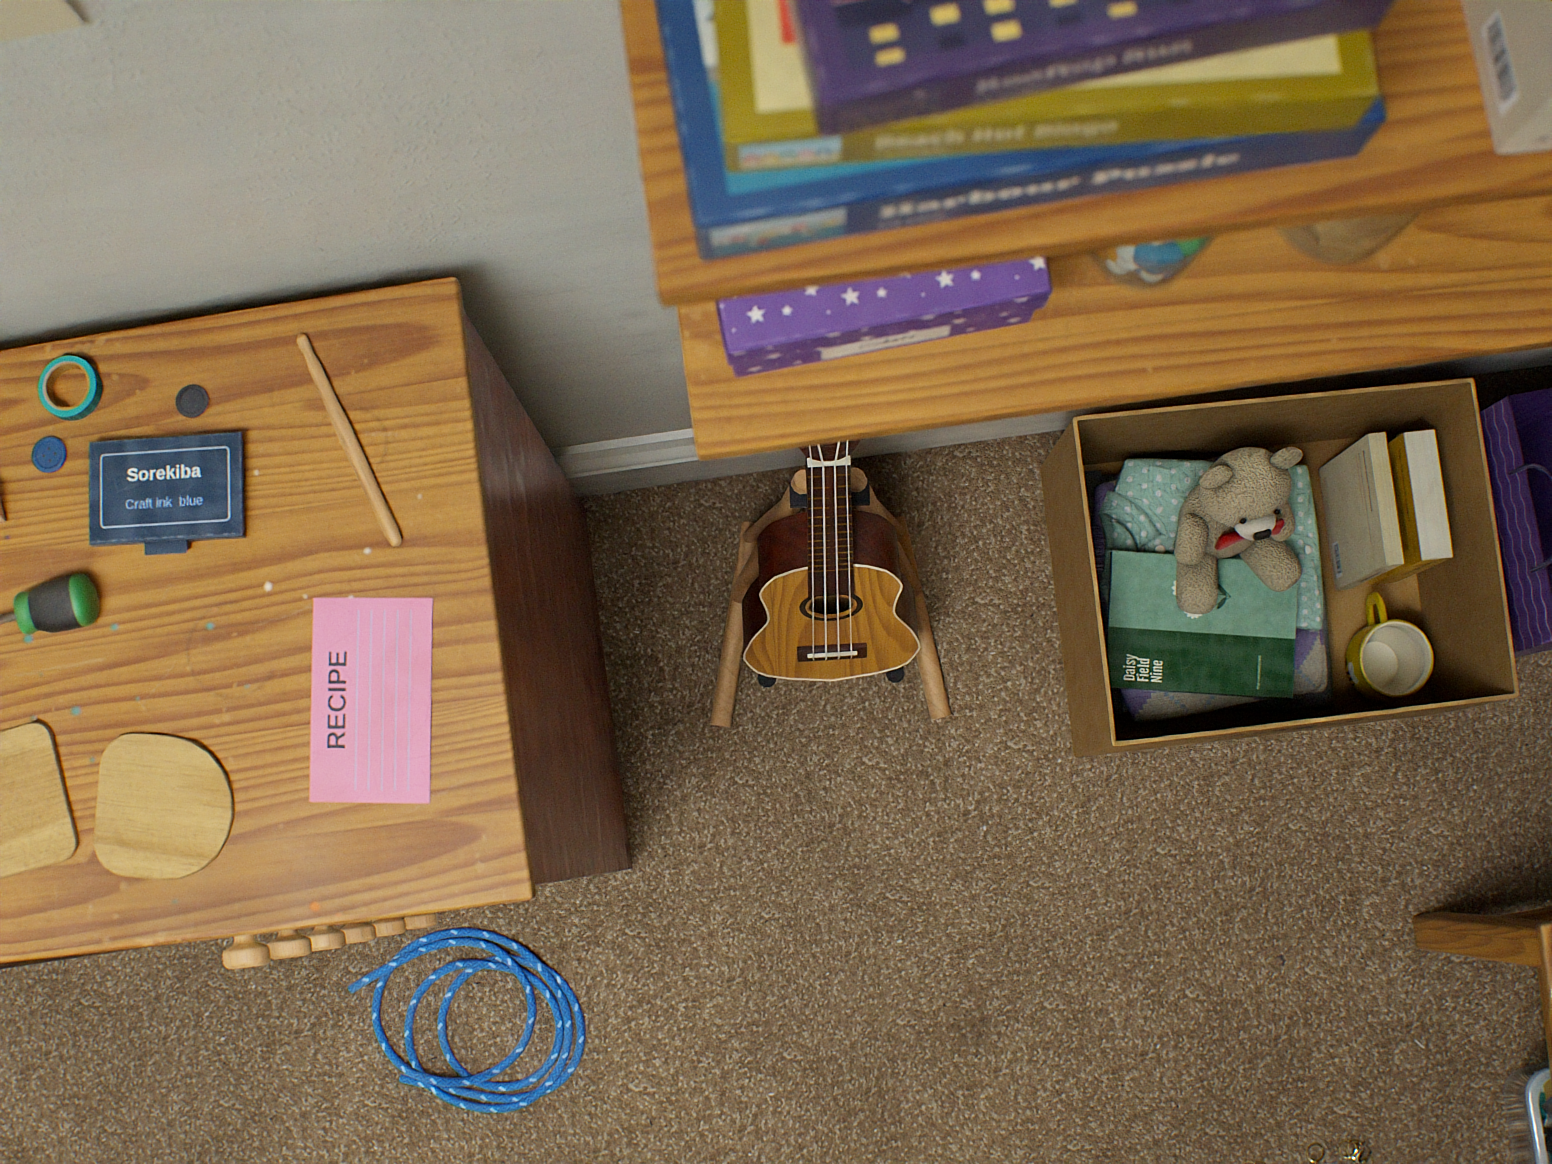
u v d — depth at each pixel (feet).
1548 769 7.261
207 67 3.339
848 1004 7.187
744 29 2.362
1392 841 7.236
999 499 7.401
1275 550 6.755
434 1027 7.189
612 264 4.858
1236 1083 7.137
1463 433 6.666
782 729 7.308
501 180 4.148
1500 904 7.203
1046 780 7.277
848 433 3.774
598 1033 7.182
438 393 4.388
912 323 3.578
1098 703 6.604
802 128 2.347
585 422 6.546
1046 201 2.622
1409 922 7.200
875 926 7.220
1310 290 3.795
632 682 7.333
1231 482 6.382
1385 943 7.192
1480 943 6.454
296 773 4.291
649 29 2.706
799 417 3.774
